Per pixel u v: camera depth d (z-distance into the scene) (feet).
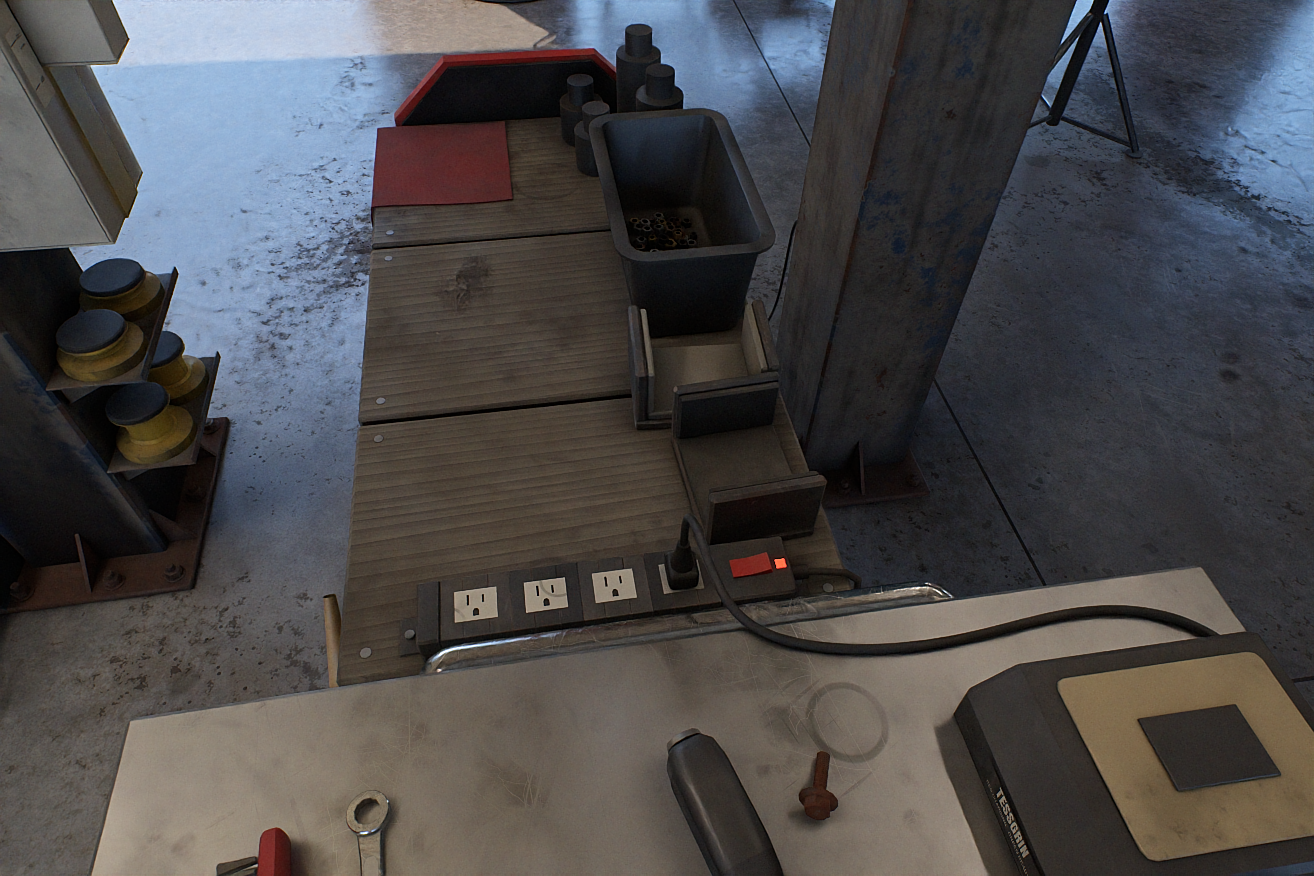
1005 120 4.750
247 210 9.145
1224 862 1.483
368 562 2.676
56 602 6.001
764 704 1.850
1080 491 6.900
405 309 3.460
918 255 5.371
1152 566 6.448
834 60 5.188
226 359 7.672
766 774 1.753
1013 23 4.339
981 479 6.958
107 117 4.675
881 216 5.095
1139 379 7.755
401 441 3.002
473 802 1.705
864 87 4.795
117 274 5.379
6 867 4.962
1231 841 1.497
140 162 9.680
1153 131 10.600
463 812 1.692
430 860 1.635
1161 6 12.966
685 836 1.672
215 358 6.210
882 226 5.152
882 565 6.397
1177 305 8.442
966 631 1.976
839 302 5.570
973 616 2.002
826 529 2.795
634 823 1.685
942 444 7.196
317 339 7.870
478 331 3.384
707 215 3.805
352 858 1.635
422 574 2.651
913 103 4.574
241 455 6.957
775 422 3.100
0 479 5.495
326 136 10.144
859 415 6.455
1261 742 1.613
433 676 1.876
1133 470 7.056
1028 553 6.496
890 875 1.636
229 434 7.100
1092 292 8.551
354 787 1.720
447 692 1.852
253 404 7.325
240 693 5.647
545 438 3.026
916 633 1.970
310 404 7.339
